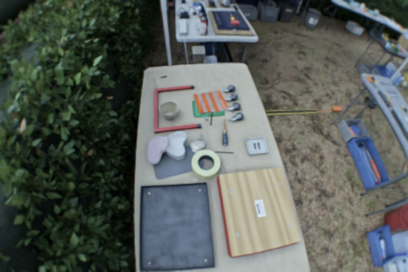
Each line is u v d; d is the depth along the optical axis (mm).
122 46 1068
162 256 671
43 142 514
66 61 443
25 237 362
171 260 665
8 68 560
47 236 457
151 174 843
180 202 786
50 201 516
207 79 1177
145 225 727
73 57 522
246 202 744
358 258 1279
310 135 1919
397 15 3381
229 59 2108
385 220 1420
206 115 1025
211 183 839
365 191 1603
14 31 685
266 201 749
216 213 774
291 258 685
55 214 529
